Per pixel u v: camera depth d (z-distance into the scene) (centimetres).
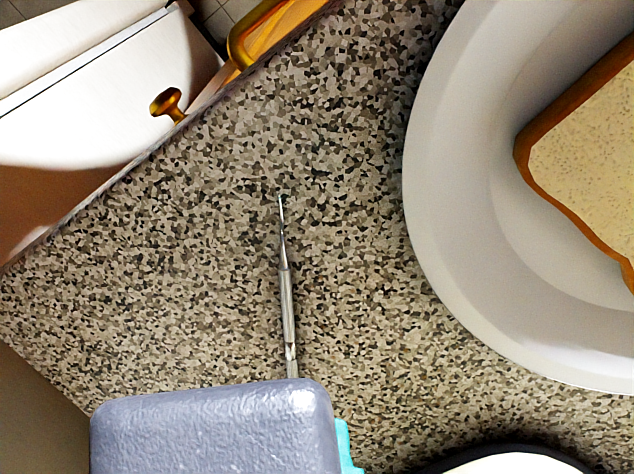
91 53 74.3
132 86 75.5
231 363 34.3
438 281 28.0
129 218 30.7
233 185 29.0
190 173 29.0
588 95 23.2
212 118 27.5
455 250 27.5
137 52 81.7
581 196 25.1
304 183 28.4
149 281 32.4
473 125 25.2
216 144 28.1
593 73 23.4
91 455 6.0
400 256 29.5
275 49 27.3
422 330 31.4
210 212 29.9
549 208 27.2
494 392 32.7
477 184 26.7
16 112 55.2
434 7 24.0
